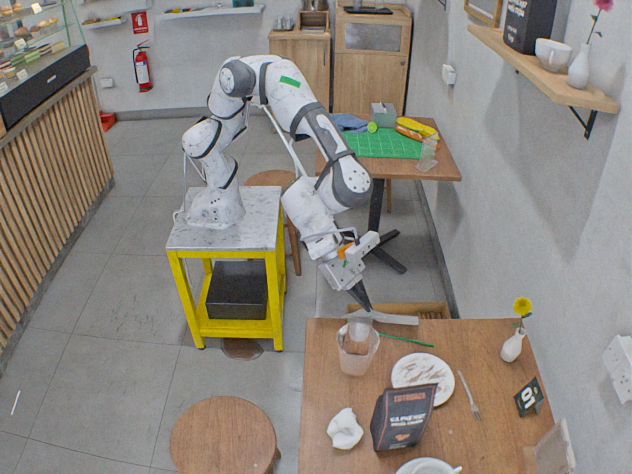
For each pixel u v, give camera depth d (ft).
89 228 8.188
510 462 2.529
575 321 2.986
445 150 5.999
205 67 11.401
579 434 2.678
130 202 8.900
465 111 5.890
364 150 5.922
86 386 5.352
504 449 2.614
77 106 7.360
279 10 10.323
